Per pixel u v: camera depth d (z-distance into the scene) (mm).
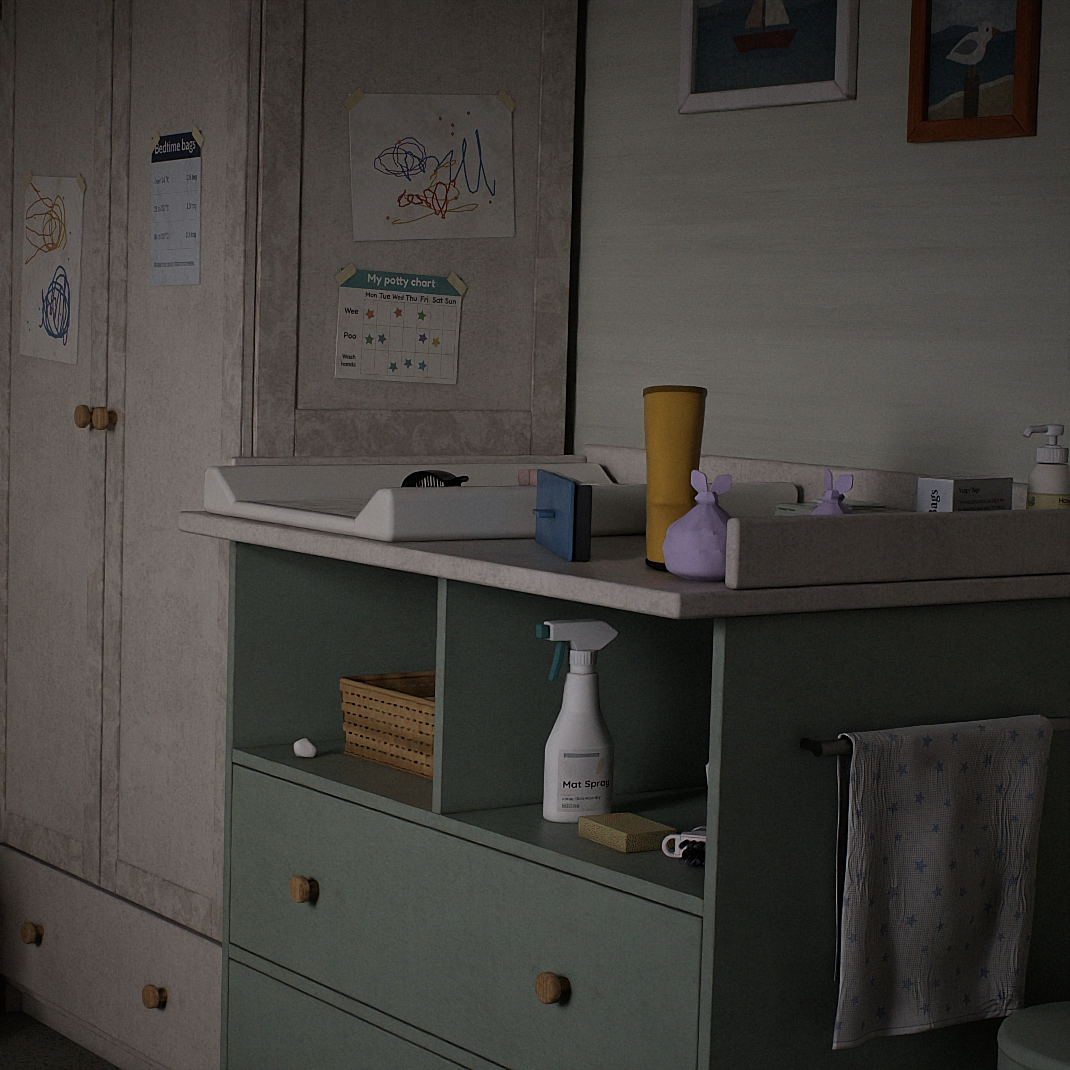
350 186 3335
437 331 3435
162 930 3497
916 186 3016
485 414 3493
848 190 3116
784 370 3223
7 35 3856
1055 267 2835
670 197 3408
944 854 2502
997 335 2912
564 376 3569
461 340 3463
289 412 3304
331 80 3304
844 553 2440
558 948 2607
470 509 2822
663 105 3416
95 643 3645
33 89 3790
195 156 3357
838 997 2503
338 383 3350
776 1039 2457
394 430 3405
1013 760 2569
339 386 3351
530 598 2841
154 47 3455
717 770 2386
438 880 2794
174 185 3409
